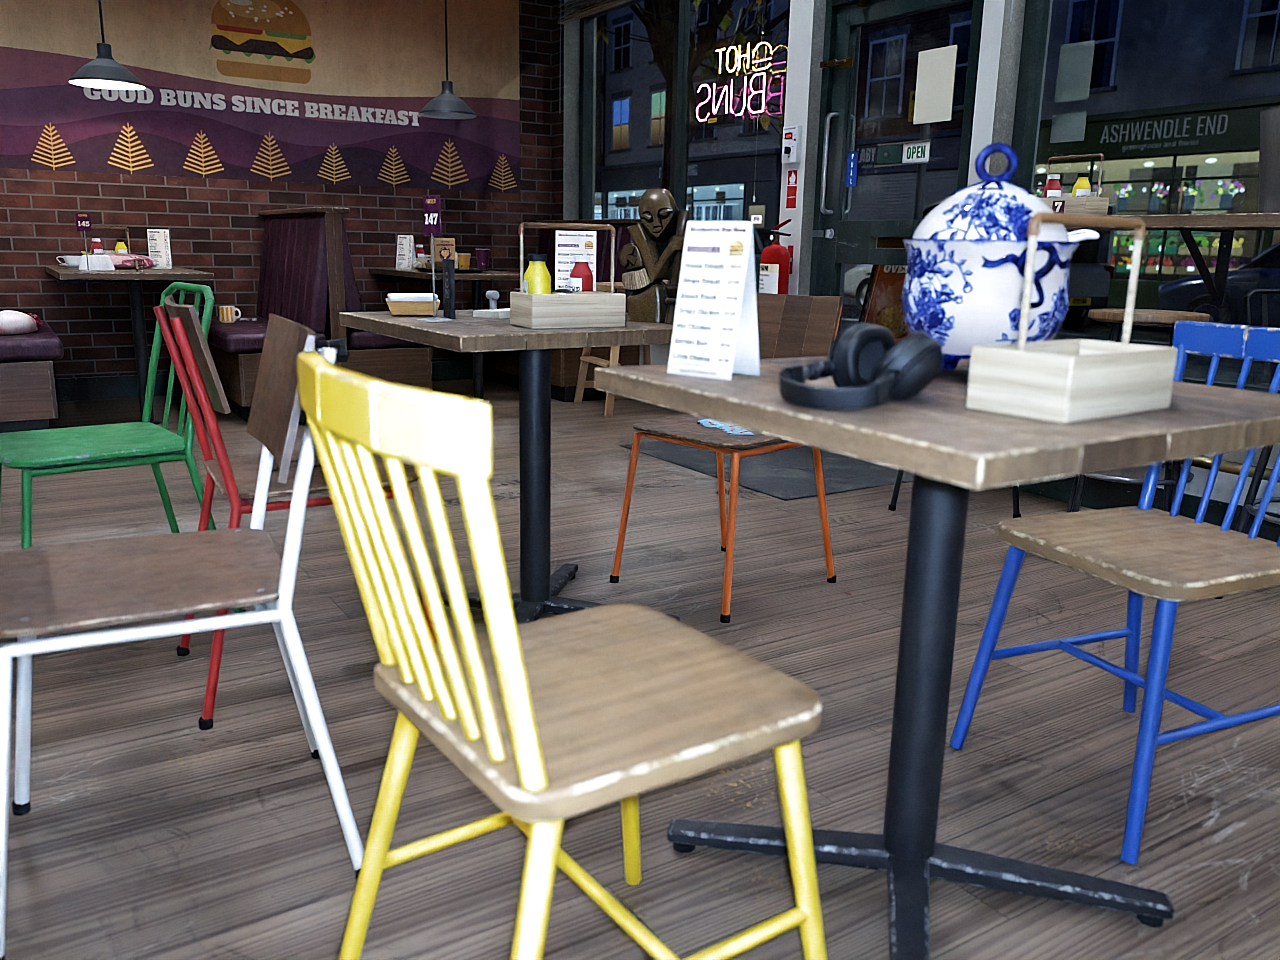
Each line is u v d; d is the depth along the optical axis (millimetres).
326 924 1401
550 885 936
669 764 960
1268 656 2415
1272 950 1388
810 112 4870
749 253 1353
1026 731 2010
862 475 4243
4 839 1278
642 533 3339
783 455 4620
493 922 1412
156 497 3668
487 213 6860
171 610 1318
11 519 3348
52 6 5340
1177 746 1961
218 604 1344
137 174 5706
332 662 2269
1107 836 1652
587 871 1531
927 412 1117
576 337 2052
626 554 3108
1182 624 2614
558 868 1537
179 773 1786
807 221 4996
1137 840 1569
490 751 943
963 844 1622
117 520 3362
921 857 1474
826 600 2737
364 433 870
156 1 5586
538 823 929
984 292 1332
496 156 6811
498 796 915
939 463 926
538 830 929
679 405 1283
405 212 6561
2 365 4483
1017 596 2801
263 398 1624
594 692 1098
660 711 1056
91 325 5737
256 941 1364
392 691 1109
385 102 6352
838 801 1740
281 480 1339
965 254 1335
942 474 924
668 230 2283
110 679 2158
